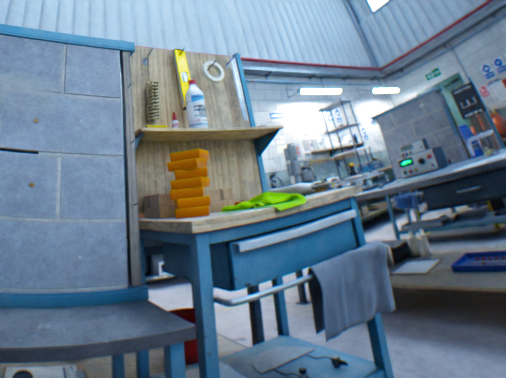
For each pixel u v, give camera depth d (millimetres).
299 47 6031
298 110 4940
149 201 969
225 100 1410
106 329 486
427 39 5303
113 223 808
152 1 5511
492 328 637
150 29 5154
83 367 824
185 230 635
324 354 597
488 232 1549
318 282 569
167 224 717
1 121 899
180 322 502
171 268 826
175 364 430
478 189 876
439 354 636
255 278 581
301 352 638
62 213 789
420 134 2410
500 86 3663
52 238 738
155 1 5532
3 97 946
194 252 606
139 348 430
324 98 5286
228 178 1177
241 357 693
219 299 518
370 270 567
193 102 1171
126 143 971
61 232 755
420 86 5269
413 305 1040
